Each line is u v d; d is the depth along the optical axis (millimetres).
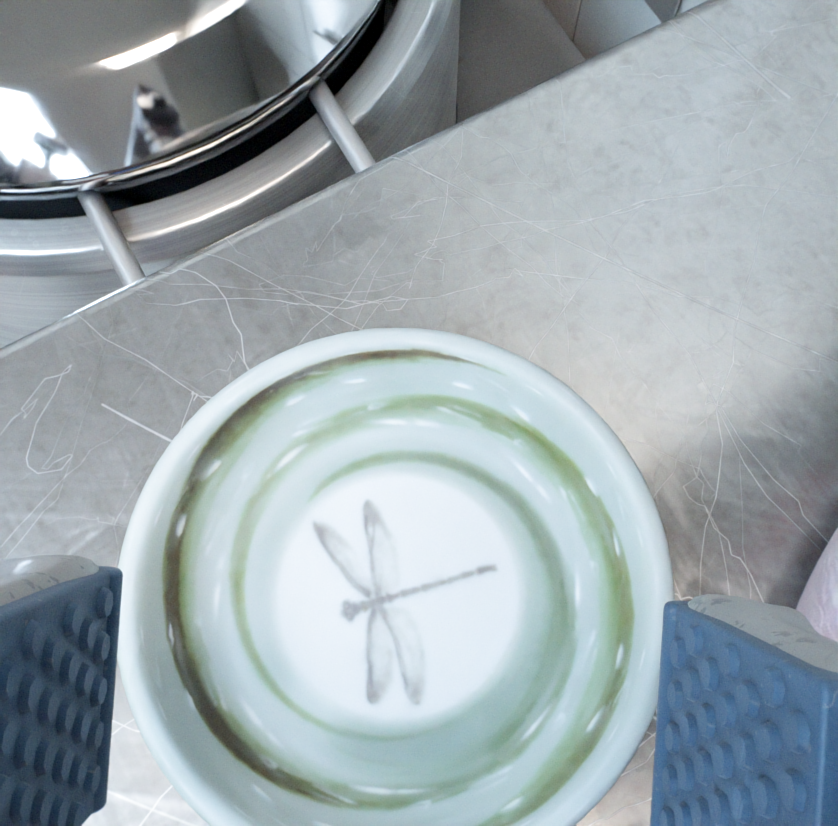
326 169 458
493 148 210
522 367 170
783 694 69
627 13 711
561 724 162
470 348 171
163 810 170
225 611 170
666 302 199
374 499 178
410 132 508
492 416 177
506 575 174
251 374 169
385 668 169
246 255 202
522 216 205
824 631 159
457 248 203
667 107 213
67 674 79
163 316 198
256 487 176
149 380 194
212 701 162
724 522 185
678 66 217
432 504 178
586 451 169
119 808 170
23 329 513
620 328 198
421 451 180
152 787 171
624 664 159
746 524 185
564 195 207
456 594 173
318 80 448
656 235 204
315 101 447
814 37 219
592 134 211
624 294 200
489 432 178
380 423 180
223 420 168
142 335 197
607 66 217
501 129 212
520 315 198
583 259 202
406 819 156
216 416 167
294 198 456
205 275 201
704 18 220
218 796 149
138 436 190
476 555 175
